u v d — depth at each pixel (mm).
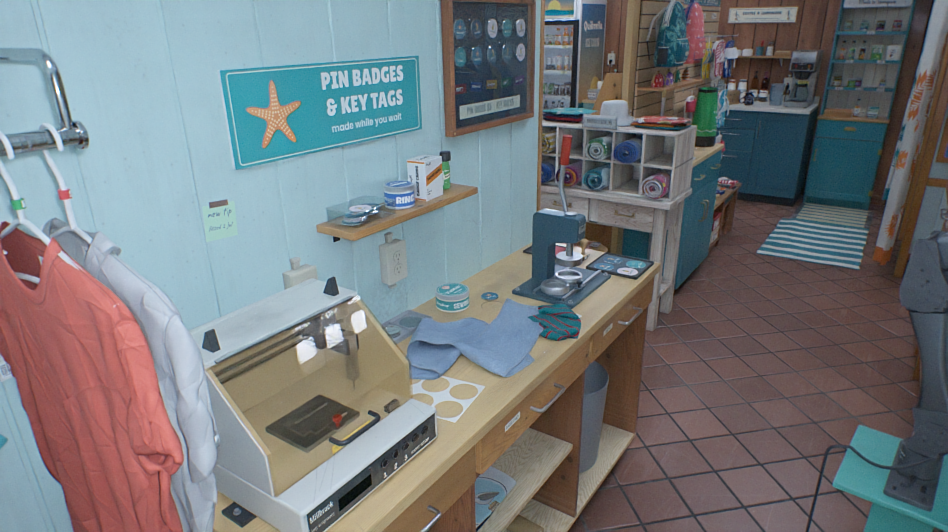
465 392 1467
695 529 2178
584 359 1812
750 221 5523
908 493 1096
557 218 1949
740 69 6273
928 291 1029
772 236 5095
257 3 1261
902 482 1113
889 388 2990
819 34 5794
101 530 966
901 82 5558
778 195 5920
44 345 832
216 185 1267
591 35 6625
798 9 5824
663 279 3734
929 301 1031
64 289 722
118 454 838
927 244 1013
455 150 1929
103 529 955
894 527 1157
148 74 1110
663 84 3778
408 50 1661
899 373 3116
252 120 1295
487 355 1566
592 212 3569
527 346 1662
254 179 1340
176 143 1179
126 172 1112
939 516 1057
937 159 3928
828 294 4033
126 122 1095
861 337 3476
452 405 1418
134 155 1118
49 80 757
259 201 1363
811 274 4351
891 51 5399
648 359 3286
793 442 2619
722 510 2263
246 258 1364
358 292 1690
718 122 4804
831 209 5819
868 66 5634
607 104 3456
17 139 735
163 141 1157
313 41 1396
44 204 1013
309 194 1477
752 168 5975
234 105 1253
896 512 1147
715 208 4489
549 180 3667
